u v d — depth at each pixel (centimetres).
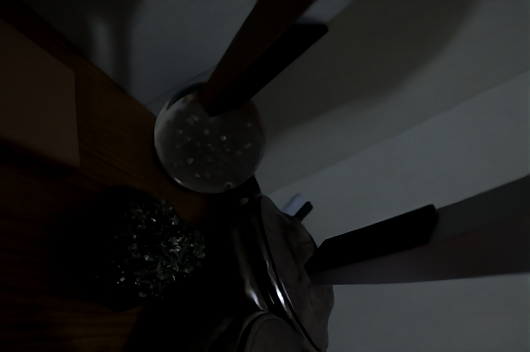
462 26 27.6
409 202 41.8
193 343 8.7
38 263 9.2
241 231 17.5
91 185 13.8
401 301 37.7
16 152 9.7
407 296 37.7
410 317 36.7
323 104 32.2
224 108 7.5
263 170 40.8
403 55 29.1
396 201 42.4
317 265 7.3
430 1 23.4
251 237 17.0
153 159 21.2
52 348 8.1
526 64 39.8
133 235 11.3
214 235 17.9
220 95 7.0
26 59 11.1
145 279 10.2
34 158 10.4
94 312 10.5
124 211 11.0
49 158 10.9
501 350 31.7
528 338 31.2
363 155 46.2
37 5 13.9
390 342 36.4
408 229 6.0
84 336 9.5
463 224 5.1
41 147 10.4
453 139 42.7
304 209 32.5
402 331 36.4
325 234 43.9
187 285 18.1
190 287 18.3
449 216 5.8
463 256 5.0
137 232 11.6
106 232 10.3
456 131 42.9
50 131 11.2
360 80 30.6
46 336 8.1
